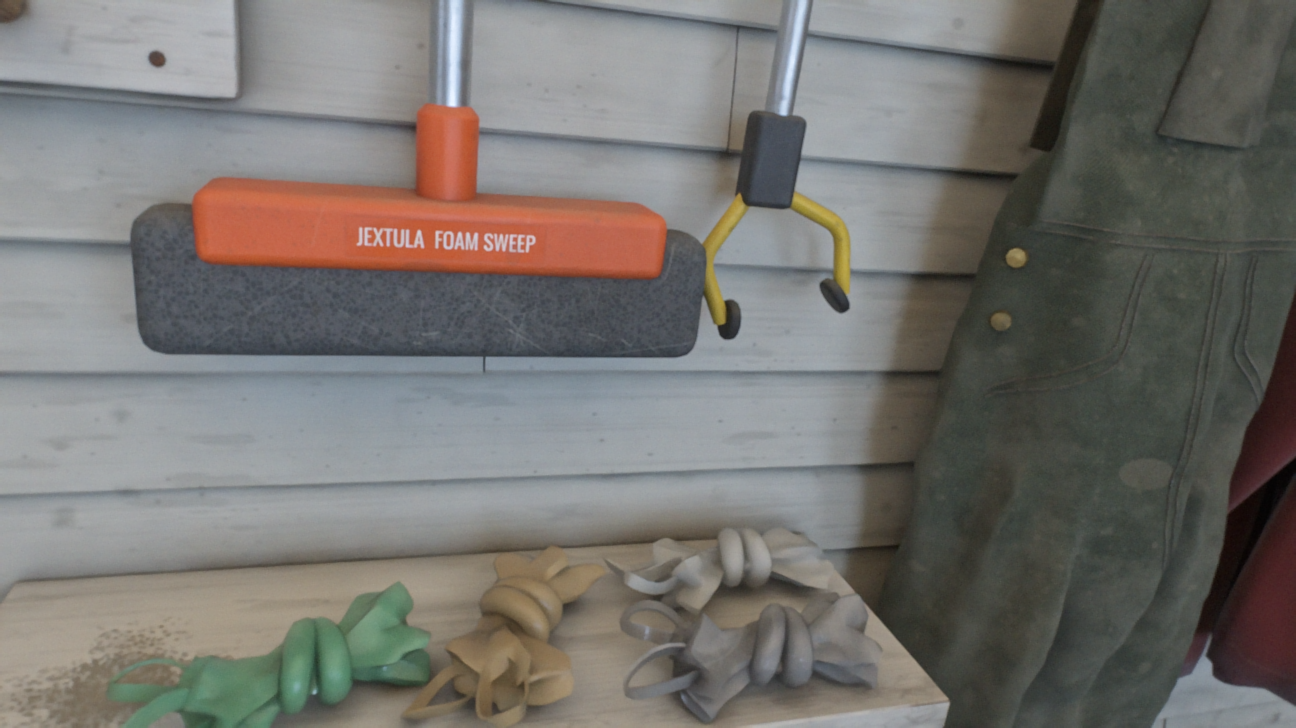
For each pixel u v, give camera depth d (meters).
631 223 0.471
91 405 0.498
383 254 0.438
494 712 0.450
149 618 0.492
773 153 0.502
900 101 0.577
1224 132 0.499
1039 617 0.549
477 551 0.596
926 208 0.610
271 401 0.526
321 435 0.540
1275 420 0.627
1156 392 0.522
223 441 0.524
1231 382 0.567
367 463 0.552
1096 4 0.540
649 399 0.598
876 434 0.659
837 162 0.583
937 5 0.559
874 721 0.484
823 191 0.583
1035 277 0.524
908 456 0.673
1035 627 0.549
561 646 0.506
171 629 0.485
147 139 0.462
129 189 0.465
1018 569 0.562
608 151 0.536
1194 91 0.490
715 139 0.545
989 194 0.622
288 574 0.546
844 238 0.540
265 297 0.433
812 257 0.592
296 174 0.487
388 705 0.447
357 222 0.430
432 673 0.473
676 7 0.512
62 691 0.433
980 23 0.571
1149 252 0.499
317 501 0.556
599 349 0.495
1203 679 0.882
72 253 0.473
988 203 0.623
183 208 0.424
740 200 0.514
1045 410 0.534
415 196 0.450
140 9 0.421
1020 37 0.582
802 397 0.633
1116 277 0.499
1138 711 0.664
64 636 0.471
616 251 0.473
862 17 0.547
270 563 0.556
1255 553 0.662
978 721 0.584
